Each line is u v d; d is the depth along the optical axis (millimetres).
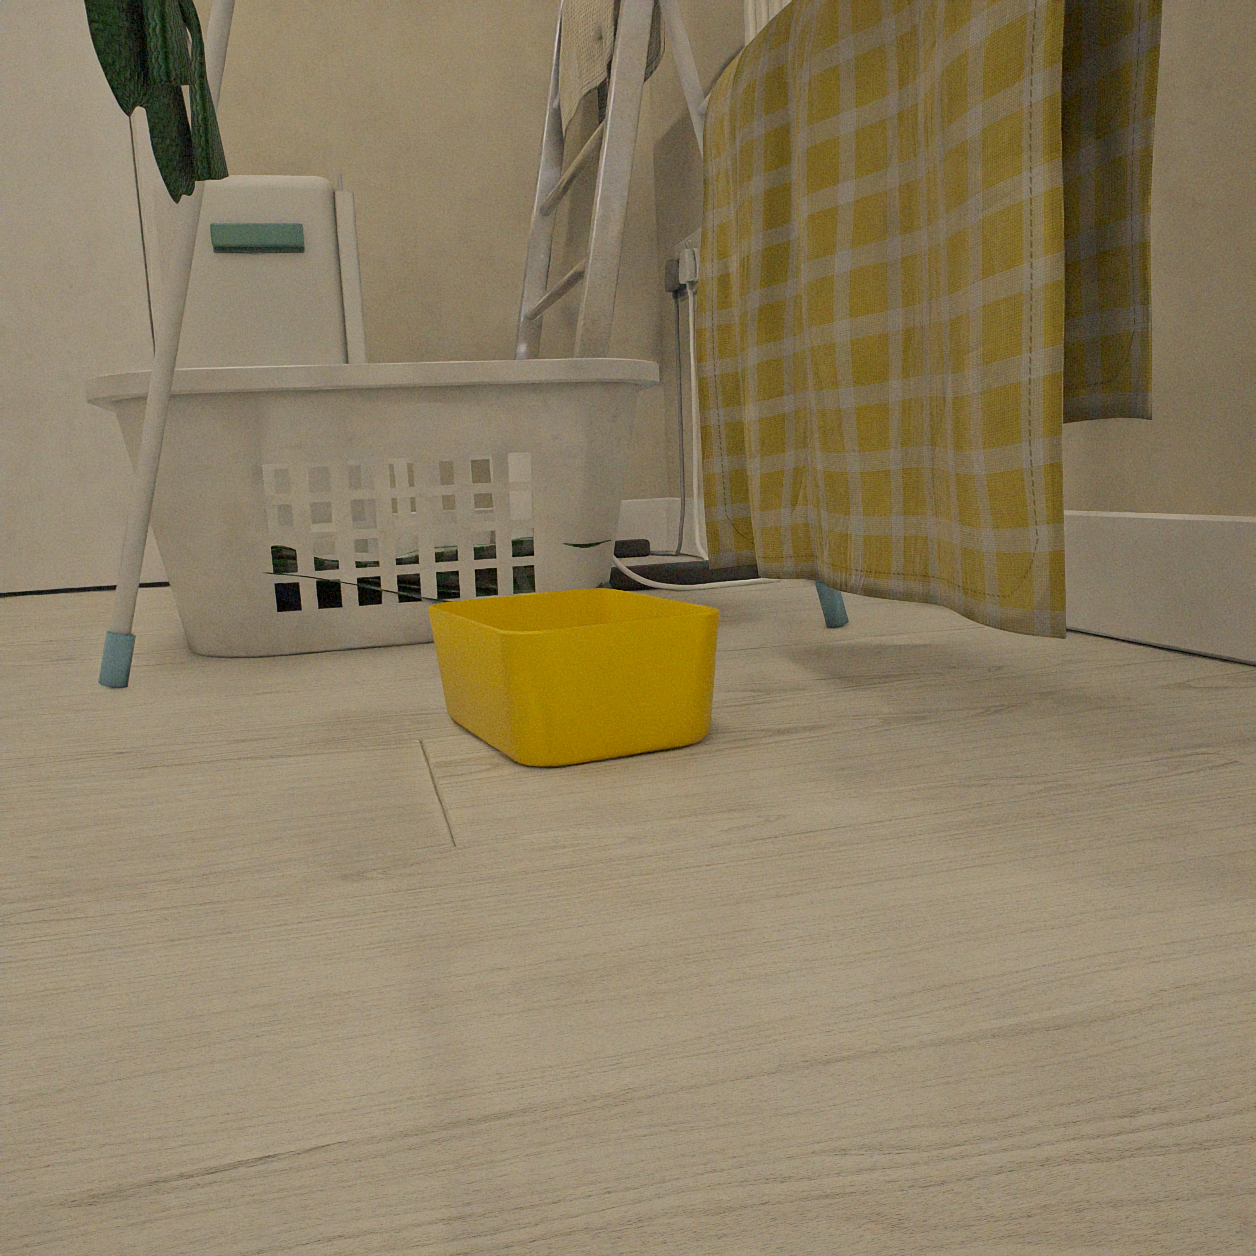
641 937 349
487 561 1000
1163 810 444
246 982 331
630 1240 212
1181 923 339
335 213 1308
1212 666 723
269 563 950
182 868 435
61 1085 278
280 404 916
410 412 946
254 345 1293
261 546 944
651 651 560
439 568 990
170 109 671
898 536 610
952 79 498
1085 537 858
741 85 751
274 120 1736
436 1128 253
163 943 363
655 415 1941
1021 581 494
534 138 1834
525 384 965
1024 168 461
